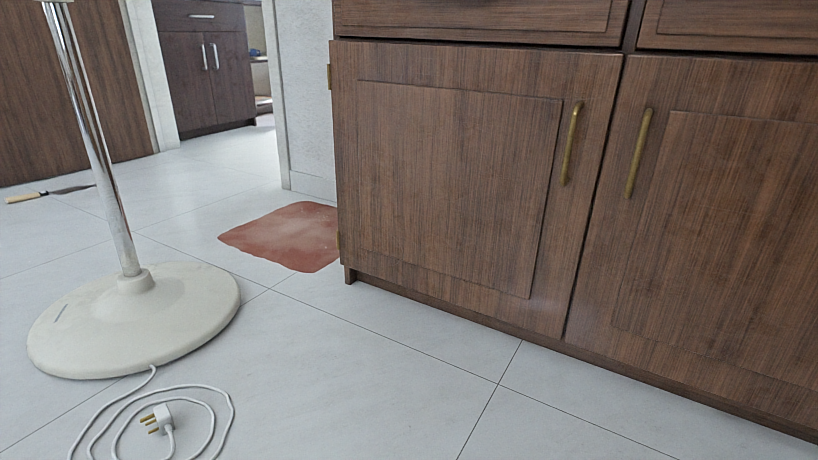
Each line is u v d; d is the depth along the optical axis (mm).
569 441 701
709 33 548
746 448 696
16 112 1635
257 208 1545
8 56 1578
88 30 1760
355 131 895
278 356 864
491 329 956
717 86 566
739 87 554
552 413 751
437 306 1015
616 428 726
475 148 766
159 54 2052
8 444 674
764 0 512
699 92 578
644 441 704
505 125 723
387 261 980
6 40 1562
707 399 768
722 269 635
